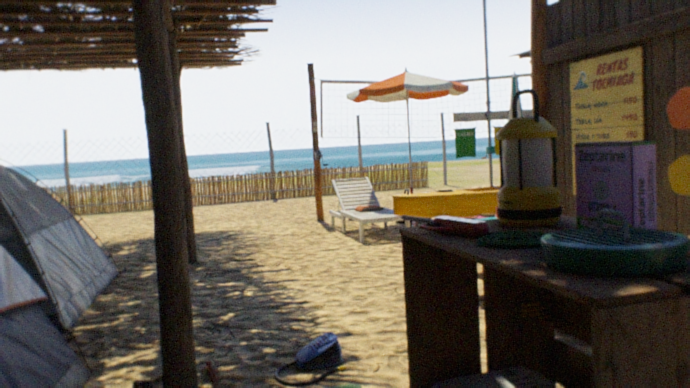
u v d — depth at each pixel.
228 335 3.860
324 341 3.264
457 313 1.013
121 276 6.010
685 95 2.396
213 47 7.940
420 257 0.989
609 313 0.510
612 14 2.914
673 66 2.576
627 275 0.569
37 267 4.240
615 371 0.516
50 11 5.547
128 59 8.516
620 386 0.518
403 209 6.022
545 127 0.909
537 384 0.942
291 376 3.099
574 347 1.022
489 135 9.682
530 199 0.908
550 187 0.921
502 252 0.730
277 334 3.823
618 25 2.880
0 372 2.441
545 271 0.616
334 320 4.041
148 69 2.517
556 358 1.074
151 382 3.010
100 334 4.038
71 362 3.124
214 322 4.167
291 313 4.276
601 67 2.999
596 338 0.514
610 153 0.790
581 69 3.152
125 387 3.086
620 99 2.885
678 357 0.532
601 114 3.027
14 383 2.498
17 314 2.818
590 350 3.219
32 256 4.263
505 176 0.947
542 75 3.480
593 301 0.509
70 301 4.509
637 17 2.756
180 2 5.452
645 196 0.757
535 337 1.054
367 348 3.448
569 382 1.041
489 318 1.029
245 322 4.120
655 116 2.697
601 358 0.511
